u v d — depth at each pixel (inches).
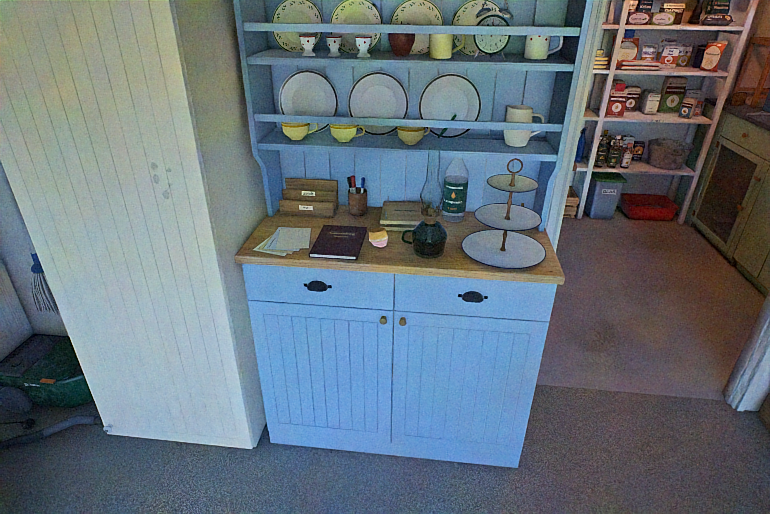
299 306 62.92
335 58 55.84
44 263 60.89
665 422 81.24
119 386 70.33
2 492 69.42
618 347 98.11
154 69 47.48
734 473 72.77
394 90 63.89
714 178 136.71
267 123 65.00
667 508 67.82
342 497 69.02
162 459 74.39
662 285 118.63
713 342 99.65
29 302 91.12
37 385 79.52
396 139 63.54
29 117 51.50
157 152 51.73
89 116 50.65
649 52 133.20
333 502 68.35
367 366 66.55
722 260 129.68
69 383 79.29
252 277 61.57
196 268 58.51
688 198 145.18
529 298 58.29
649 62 129.47
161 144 51.23
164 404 71.08
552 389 87.77
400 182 70.47
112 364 68.28
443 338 62.70
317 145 60.97
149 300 61.81
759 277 114.98
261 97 62.25
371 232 60.31
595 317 106.98
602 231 144.71
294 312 63.50
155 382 69.03
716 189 141.22
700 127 145.01
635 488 70.51
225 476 71.87
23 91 50.17
